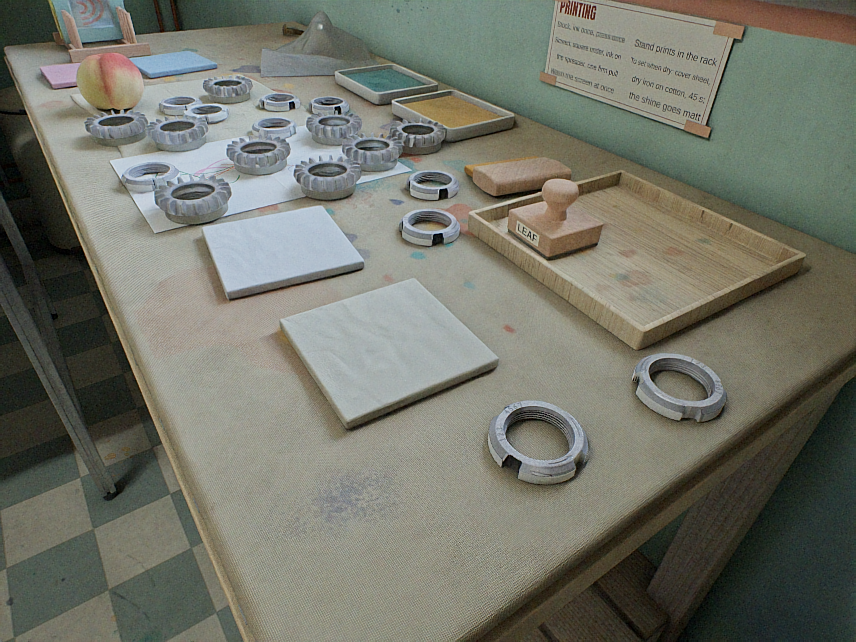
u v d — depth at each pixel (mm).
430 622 266
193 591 1154
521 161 670
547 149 756
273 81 975
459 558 291
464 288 488
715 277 506
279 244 518
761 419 382
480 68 925
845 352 437
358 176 621
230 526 302
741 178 635
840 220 567
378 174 672
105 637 1080
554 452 348
